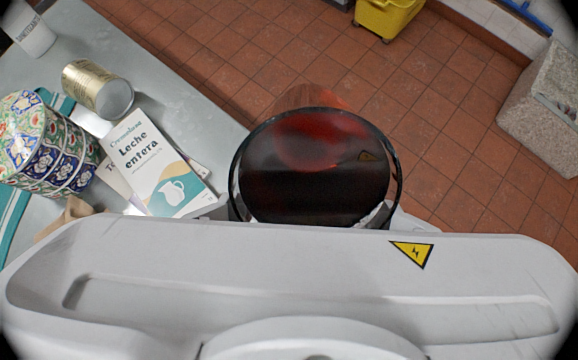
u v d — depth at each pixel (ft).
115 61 1.848
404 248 0.324
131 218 0.371
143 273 0.275
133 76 1.797
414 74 5.099
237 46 5.486
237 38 5.549
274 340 0.168
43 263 0.260
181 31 5.698
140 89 1.761
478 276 0.279
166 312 0.241
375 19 4.846
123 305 0.244
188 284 0.266
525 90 4.033
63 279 0.255
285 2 5.791
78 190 1.524
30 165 1.169
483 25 5.018
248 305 0.254
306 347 0.164
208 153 1.600
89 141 1.536
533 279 0.269
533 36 4.428
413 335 0.224
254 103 5.072
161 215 1.423
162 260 0.295
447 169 4.525
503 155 4.545
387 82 5.071
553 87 4.653
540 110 3.849
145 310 0.241
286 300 0.261
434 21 5.476
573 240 4.031
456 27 5.412
